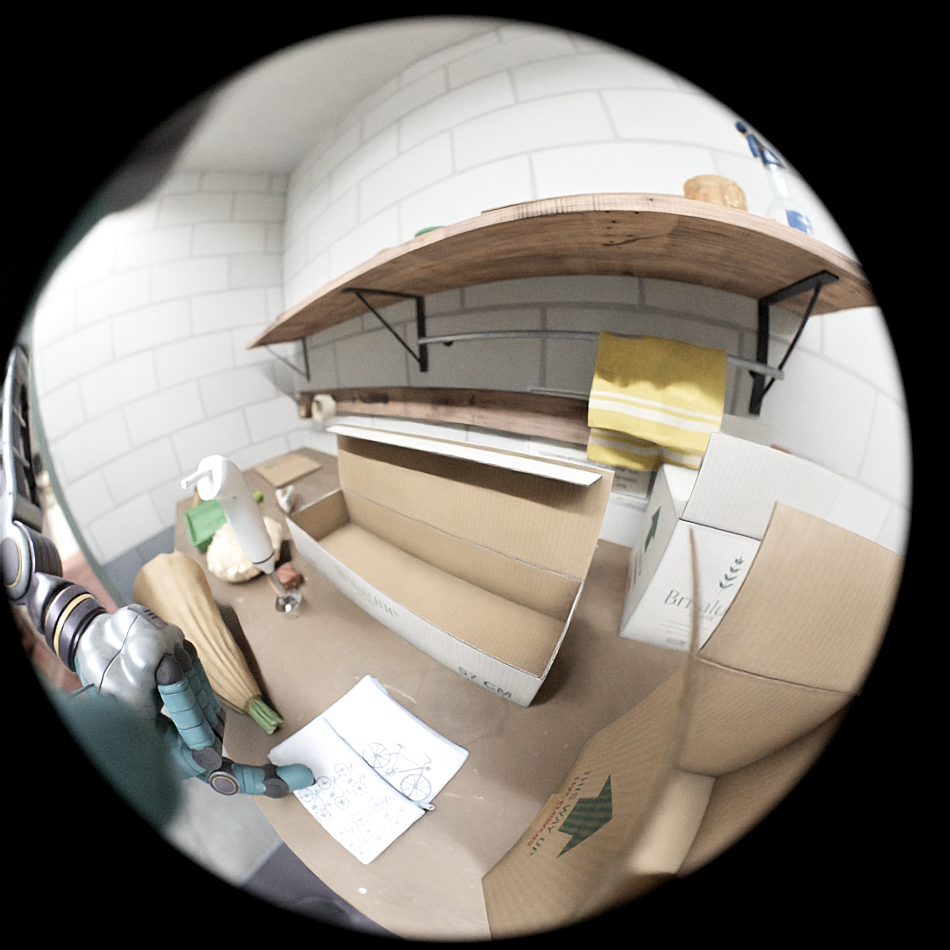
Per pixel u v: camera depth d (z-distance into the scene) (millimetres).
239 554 430
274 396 1164
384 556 558
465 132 303
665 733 76
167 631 127
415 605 438
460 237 266
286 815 103
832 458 156
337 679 304
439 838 111
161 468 742
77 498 364
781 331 179
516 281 464
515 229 236
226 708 213
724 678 86
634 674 271
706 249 147
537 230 232
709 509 208
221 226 581
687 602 252
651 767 62
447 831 120
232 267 738
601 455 449
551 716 247
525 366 537
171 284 533
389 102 287
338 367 931
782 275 91
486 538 414
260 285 895
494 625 392
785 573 64
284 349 1131
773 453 137
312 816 113
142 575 234
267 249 832
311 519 578
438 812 143
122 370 482
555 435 537
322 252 751
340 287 425
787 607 60
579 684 281
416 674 322
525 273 415
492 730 241
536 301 462
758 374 243
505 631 380
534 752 205
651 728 95
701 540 224
